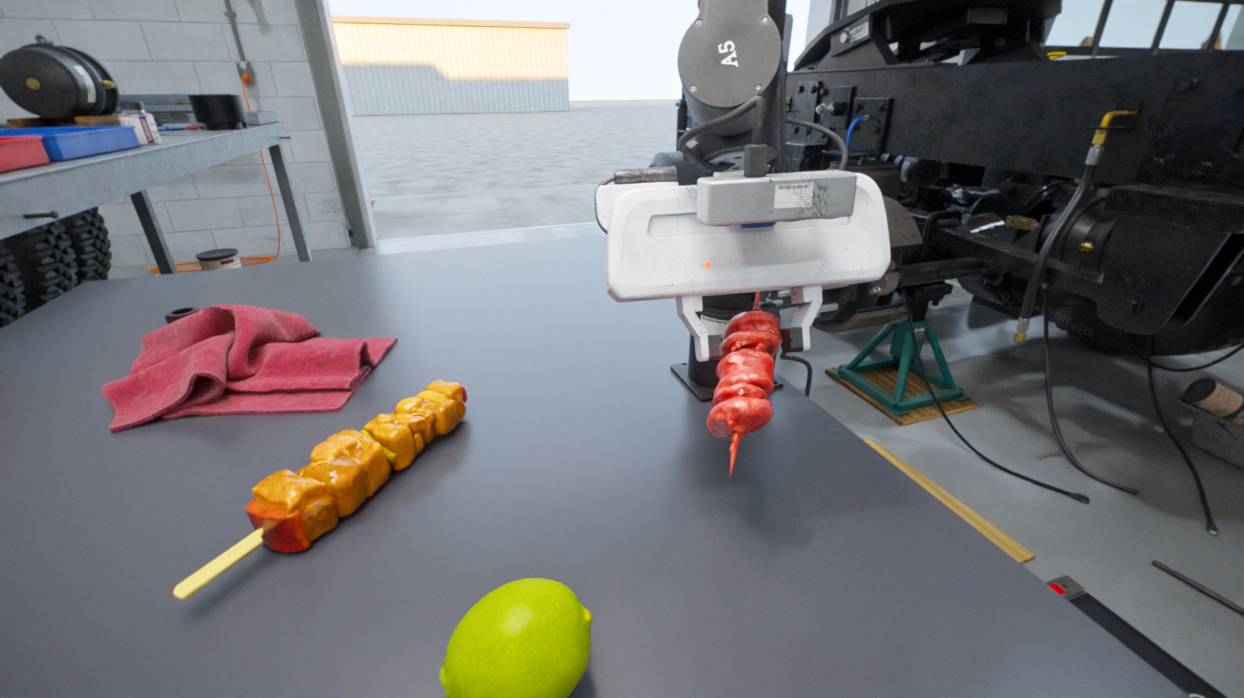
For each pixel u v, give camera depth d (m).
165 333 0.580
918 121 1.737
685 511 0.386
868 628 0.301
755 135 0.301
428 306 0.763
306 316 0.732
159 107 3.082
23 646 0.295
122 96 3.186
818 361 2.215
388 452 0.410
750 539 0.361
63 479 0.424
